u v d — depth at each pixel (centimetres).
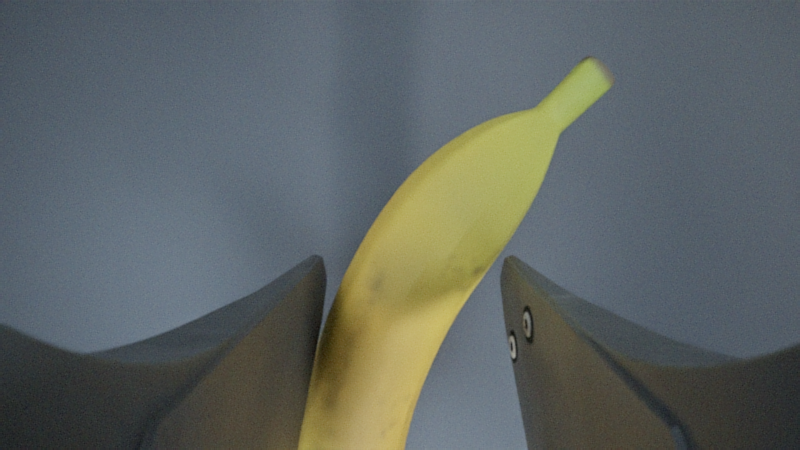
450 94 23.1
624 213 23.8
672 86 24.8
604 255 23.4
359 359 13.3
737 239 24.5
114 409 5.2
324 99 22.2
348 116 22.3
